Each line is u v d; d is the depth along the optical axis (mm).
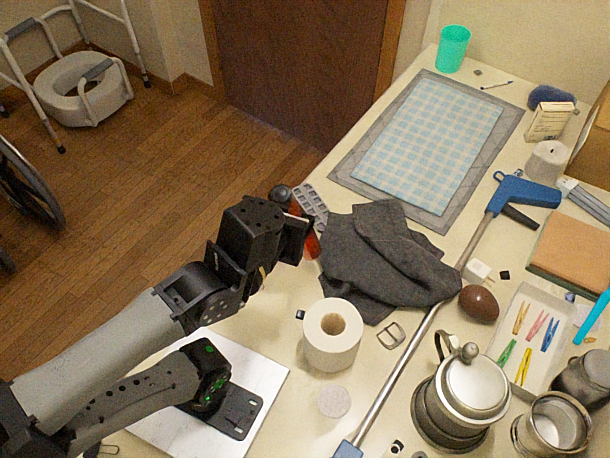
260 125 2504
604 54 1170
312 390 875
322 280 981
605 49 1161
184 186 2289
